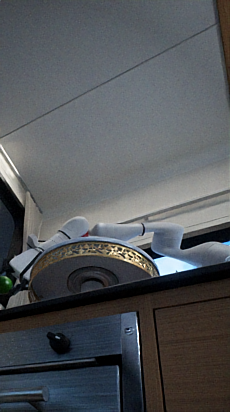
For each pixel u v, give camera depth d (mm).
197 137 1374
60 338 457
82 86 1310
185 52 1170
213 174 1338
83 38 1194
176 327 407
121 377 408
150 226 1118
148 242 1290
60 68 1278
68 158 1547
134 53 1199
